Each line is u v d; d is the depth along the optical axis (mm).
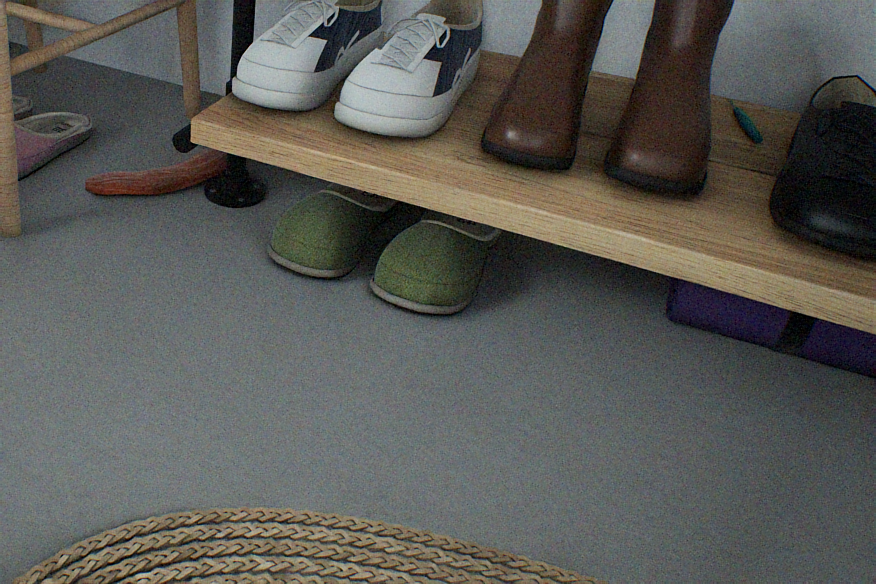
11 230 1001
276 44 926
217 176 1167
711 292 840
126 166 1183
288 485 693
